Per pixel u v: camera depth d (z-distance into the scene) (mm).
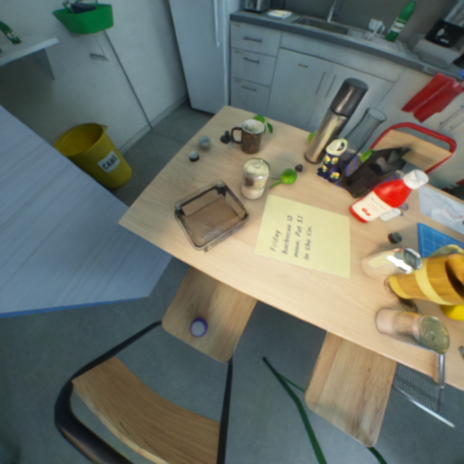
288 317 998
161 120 1757
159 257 942
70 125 1008
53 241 360
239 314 600
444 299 278
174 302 603
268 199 482
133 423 243
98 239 490
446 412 786
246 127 520
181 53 1305
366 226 466
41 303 380
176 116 1801
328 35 873
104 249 529
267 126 602
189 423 288
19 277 314
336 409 479
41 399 724
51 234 350
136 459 662
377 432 452
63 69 839
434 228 480
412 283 333
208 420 310
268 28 974
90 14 658
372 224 471
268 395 815
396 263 307
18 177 257
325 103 1241
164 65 1448
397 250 316
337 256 420
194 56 1290
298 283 388
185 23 1090
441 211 513
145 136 1632
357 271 407
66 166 326
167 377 825
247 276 390
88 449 179
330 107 394
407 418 775
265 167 397
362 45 844
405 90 932
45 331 861
